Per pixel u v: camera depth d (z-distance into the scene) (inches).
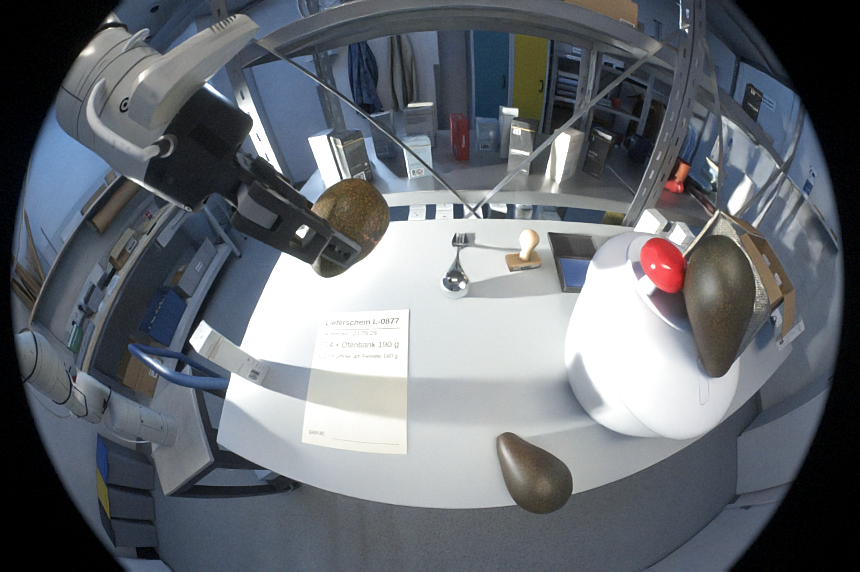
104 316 18.98
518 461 7.53
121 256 27.57
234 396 11.37
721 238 2.75
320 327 14.24
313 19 7.17
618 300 6.23
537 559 19.93
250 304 61.15
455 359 12.42
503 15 10.43
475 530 26.42
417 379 11.93
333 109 25.08
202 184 3.30
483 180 18.64
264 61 11.26
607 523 20.81
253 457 9.06
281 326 14.50
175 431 12.19
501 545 23.59
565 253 16.05
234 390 11.63
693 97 6.27
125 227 33.73
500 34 39.86
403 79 48.72
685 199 17.15
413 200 18.95
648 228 11.34
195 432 12.89
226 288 66.60
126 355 30.15
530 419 9.99
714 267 2.82
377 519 28.75
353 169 18.12
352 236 7.28
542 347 12.23
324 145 18.24
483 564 21.30
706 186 17.17
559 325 12.88
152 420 9.82
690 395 3.67
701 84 4.93
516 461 7.58
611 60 40.69
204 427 14.01
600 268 7.40
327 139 17.71
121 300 34.08
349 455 9.59
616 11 5.32
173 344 44.58
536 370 11.49
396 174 20.47
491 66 48.66
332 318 14.59
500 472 8.61
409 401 11.24
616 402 5.79
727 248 2.52
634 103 55.88
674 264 4.32
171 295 46.73
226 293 65.14
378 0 6.74
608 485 26.28
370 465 9.28
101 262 24.45
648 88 38.42
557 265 15.14
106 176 18.76
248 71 54.37
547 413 10.02
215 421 38.96
